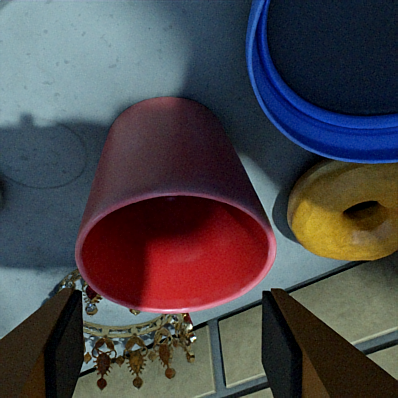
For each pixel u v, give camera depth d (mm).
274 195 412
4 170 387
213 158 296
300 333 105
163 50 324
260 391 462
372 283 456
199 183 273
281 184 405
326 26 312
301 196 377
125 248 351
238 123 364
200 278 347
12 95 343
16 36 315
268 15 308
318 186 367
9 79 335
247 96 349
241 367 485
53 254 453
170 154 291
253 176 398
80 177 394
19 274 470
